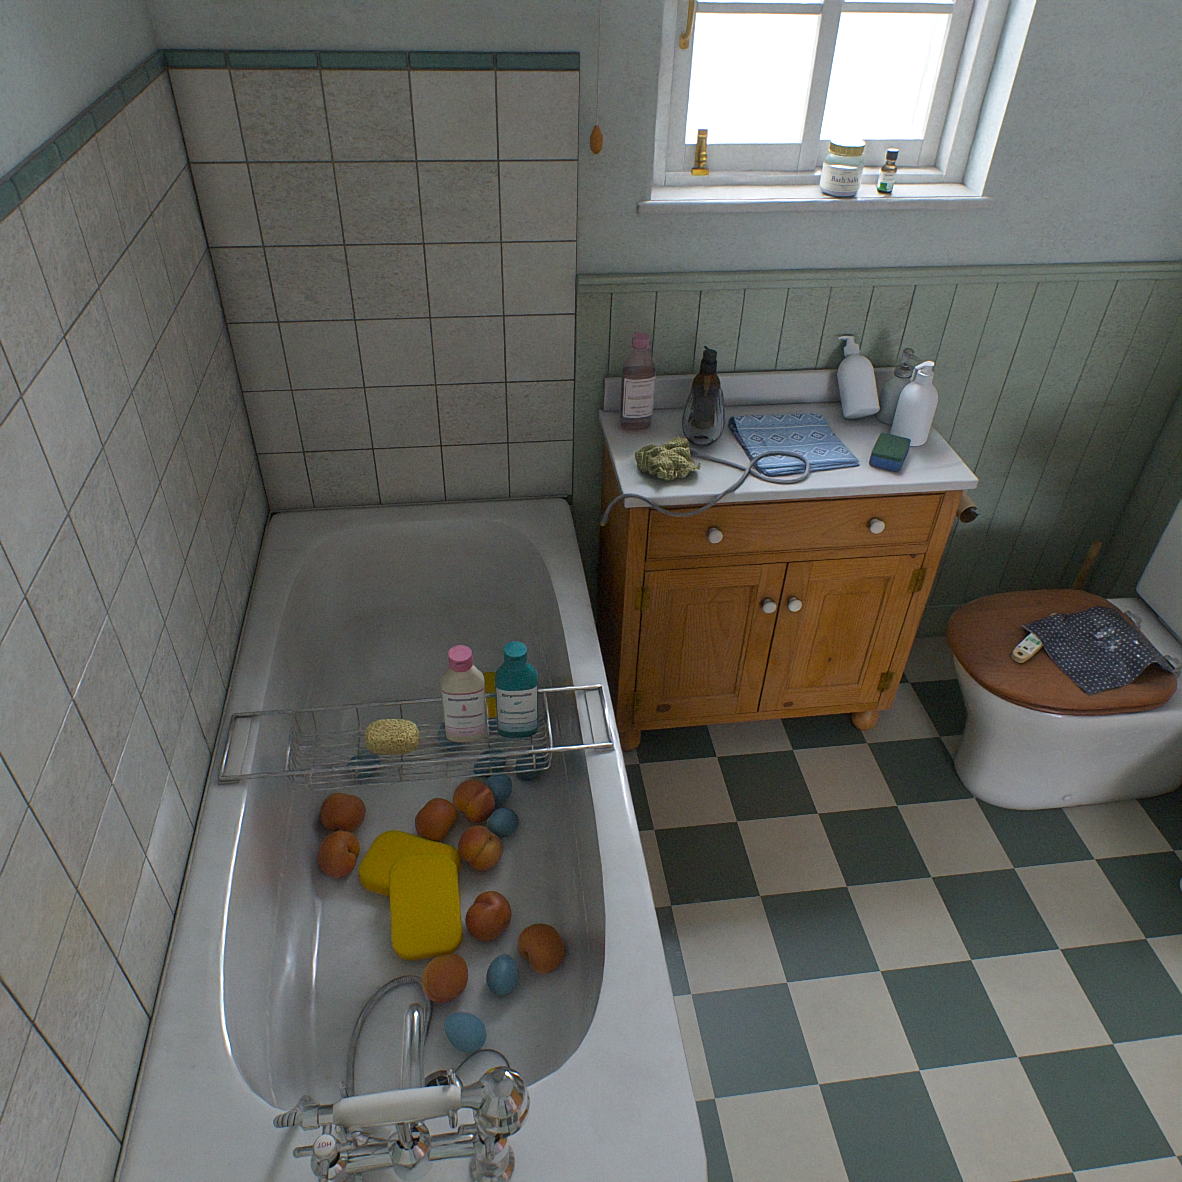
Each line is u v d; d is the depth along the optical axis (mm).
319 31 1590
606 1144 1138
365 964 1735
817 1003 1861
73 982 1021
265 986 1511
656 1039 1239
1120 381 2257
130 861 1204
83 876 1064
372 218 1785
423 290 1886
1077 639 2047
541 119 1716
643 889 1415
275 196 1736
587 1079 1197
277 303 1862
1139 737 2043
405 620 2293
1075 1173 1635
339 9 1574
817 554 1999
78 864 1054
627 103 1728
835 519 1947
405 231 1808
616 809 1529
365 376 1985
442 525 2171
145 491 1349
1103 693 1926
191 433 1592
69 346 1120
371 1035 1633
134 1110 1150
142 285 1393
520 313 1944
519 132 1725
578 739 1702
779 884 2070
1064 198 1960
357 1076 1579
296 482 2124
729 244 1923
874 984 1895
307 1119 944
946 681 2589
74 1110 1005
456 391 2036
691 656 2145
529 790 2060
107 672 1170
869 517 1956
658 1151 1134
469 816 1932
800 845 2152
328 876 1877
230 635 1756
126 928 1178
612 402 2070
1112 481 2455
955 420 2265
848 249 1965
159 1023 1236
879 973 1914
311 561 2055
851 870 2104
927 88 1937
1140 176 1953
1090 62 1795
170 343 1510
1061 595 2175
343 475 2129
